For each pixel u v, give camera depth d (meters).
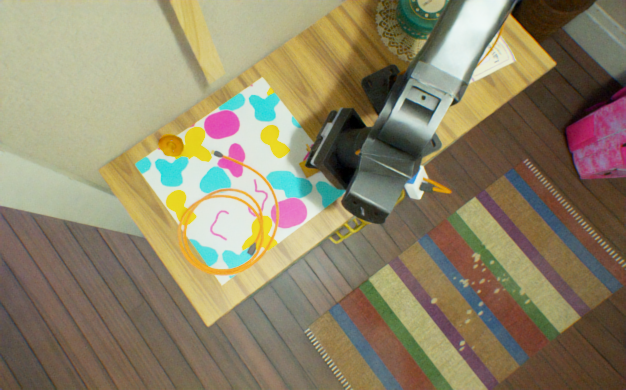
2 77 0.483
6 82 0.492
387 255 1.669
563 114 1.780
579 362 1.610
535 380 1.596
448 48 0.432
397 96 0.461
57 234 1.670
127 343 1.601
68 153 0.681
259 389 1.577
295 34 0.830
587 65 1.818
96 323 1.613
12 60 0.472
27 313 1.617
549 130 1.767
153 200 0.768
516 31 0.834
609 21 1.699
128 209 0.764
